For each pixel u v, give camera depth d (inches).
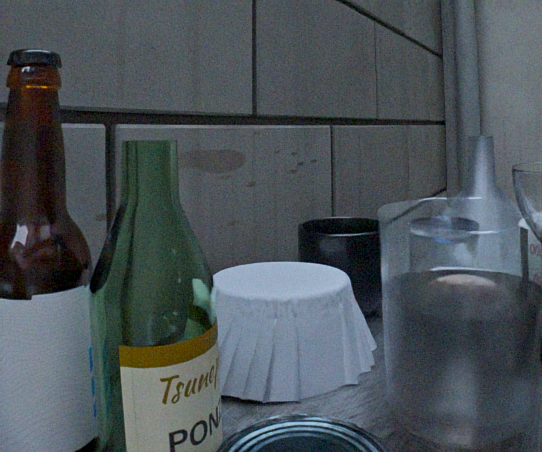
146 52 15.48
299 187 23.99
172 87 16.49
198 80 17.71
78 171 12.92
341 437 8.40
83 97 13.22
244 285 13.40
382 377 12.76
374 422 10.53
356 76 31.34
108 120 14.43
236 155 19.54
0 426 7.70
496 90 52.33
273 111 22.21
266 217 21.22
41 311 8.02
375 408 11.16
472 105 50.37
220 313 12.66
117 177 14.23
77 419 8.22
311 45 25.91
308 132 25.12
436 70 52.15
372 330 16.17
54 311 8.17
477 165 21.79
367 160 32.38
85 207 13.03
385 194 35.35
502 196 21.25
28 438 7.65
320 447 8.12
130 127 14.74
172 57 16.55
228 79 19.33
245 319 12.23
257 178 20.77
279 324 12.09
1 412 7.71
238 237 19.32
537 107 49.95
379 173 34.37
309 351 12.11
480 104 53.15
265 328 12.06
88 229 13.05
